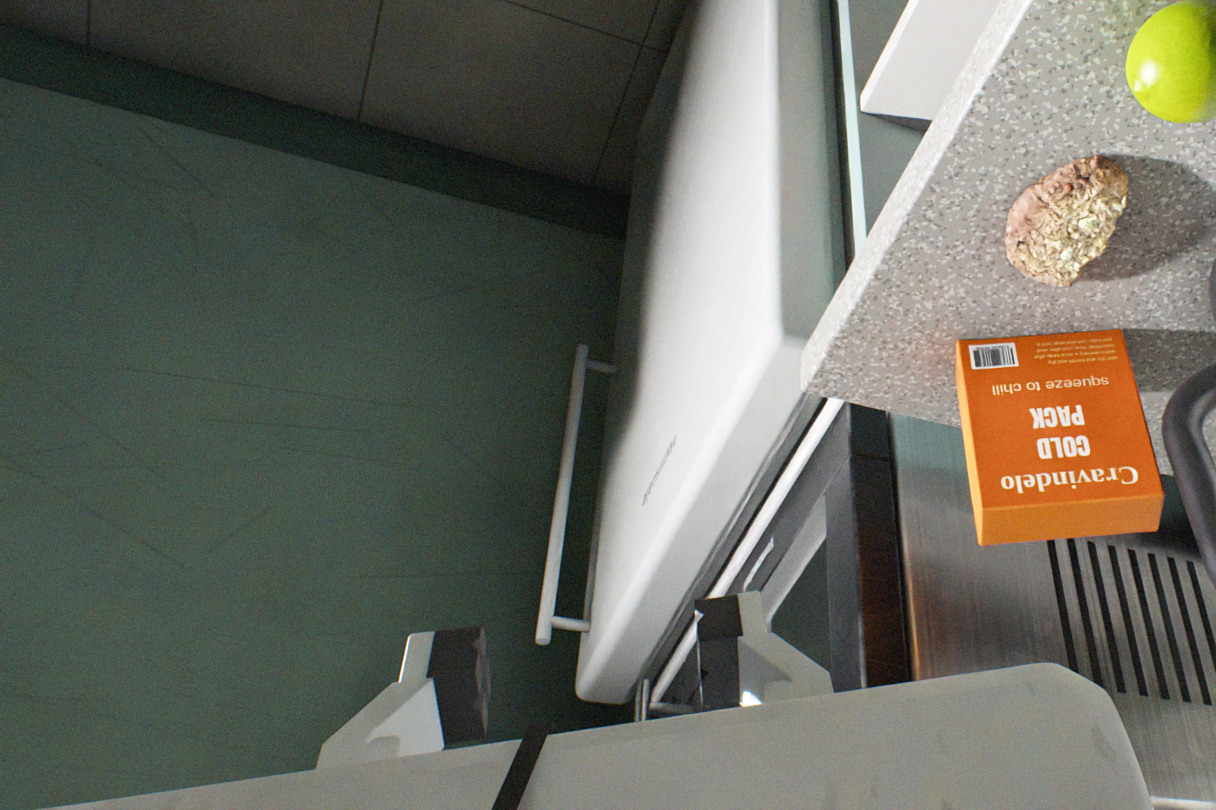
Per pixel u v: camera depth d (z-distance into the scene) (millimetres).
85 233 1356
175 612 1144
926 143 659
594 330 1590
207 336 1341
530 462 1419
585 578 1355
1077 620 791
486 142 1688
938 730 237
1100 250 682
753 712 240
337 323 1425
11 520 1133
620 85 1649
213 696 1112
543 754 227
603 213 1734
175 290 1360
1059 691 248
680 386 1014
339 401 1361
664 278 1202
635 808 217
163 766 1059
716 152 1118
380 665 1196
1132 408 704
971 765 230
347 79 1596
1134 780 229
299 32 1542
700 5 1420
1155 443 832
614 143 1713
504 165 1709
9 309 1262
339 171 1573
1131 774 230
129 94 1502
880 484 791
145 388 1272
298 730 1126
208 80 1572
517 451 1421
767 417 867
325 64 1577
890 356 742
